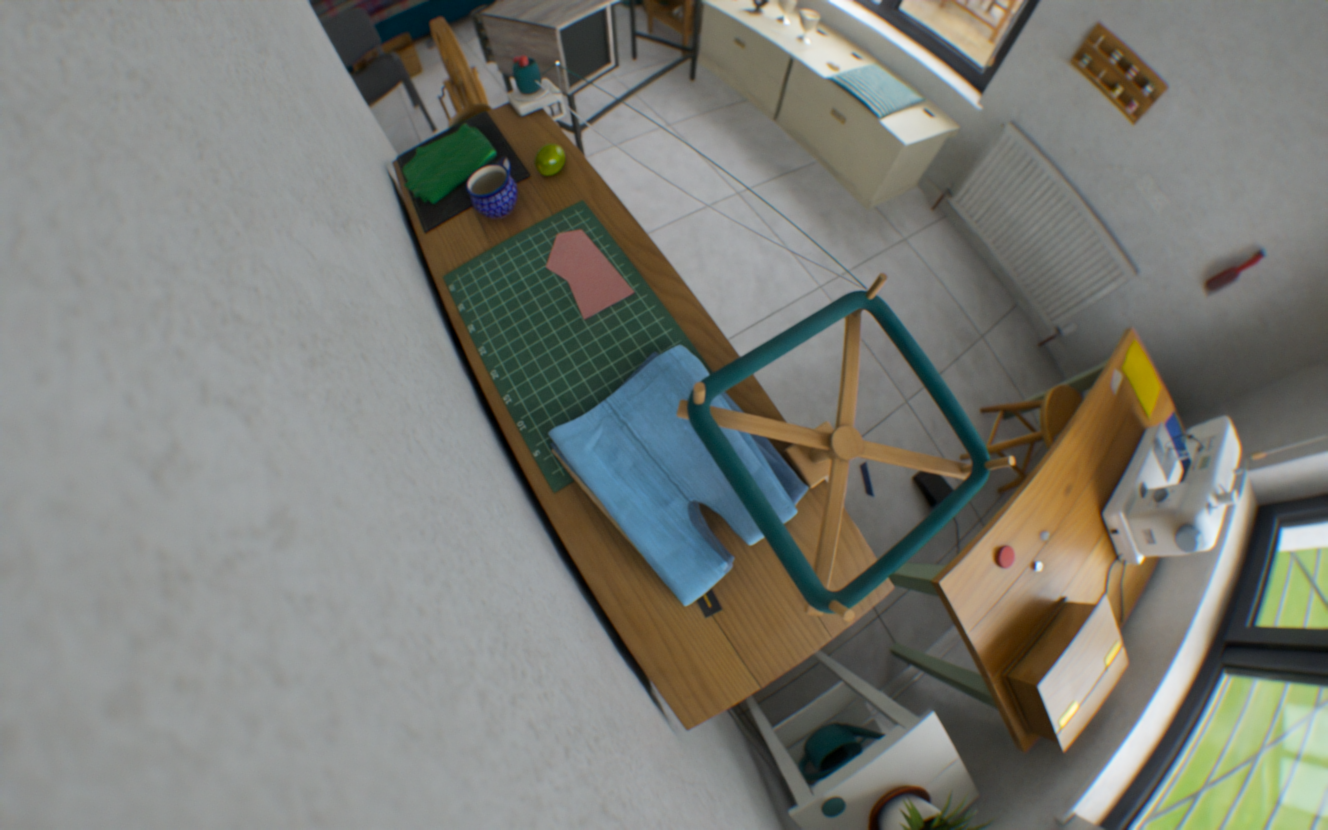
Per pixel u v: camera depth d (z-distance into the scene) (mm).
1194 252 741
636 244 730
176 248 124
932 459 501
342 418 244
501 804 149
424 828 101
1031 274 1491
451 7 2266
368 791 94
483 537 376
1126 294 1118
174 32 111
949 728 851
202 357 130
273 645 103
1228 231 571
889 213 1845
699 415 470
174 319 116
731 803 476
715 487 592
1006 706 596
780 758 808
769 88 1883
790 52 1578
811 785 896
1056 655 542
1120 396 801
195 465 106
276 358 194
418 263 730
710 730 737
